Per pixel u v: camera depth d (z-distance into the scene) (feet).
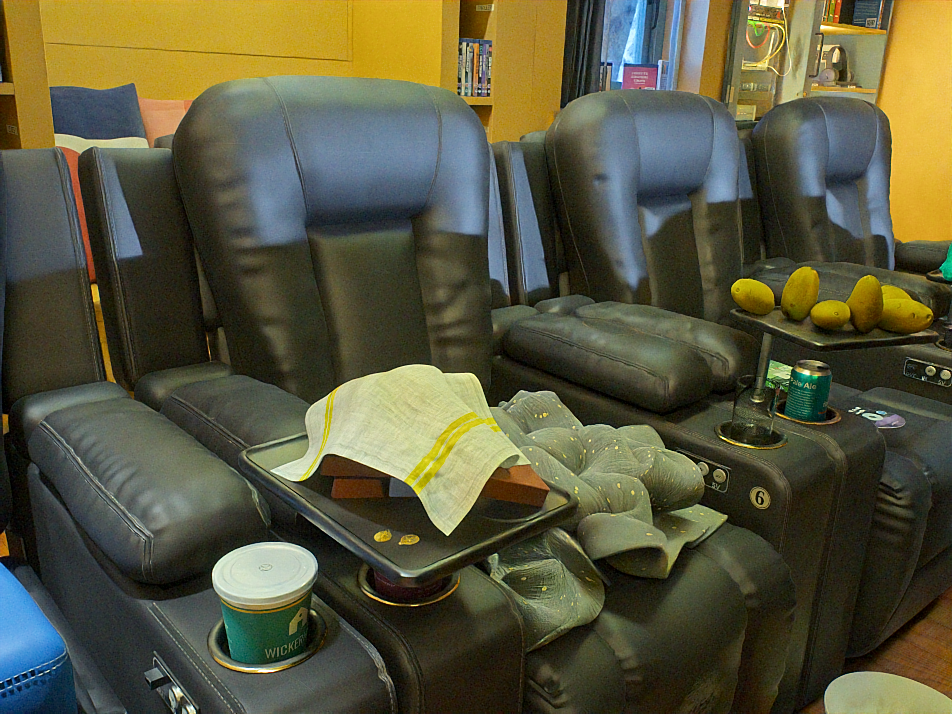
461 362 5.215
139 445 3.250
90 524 3.010
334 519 2.576
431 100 5.030
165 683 2.734
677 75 11.510
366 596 2.968
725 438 4.418
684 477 3.994
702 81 11.335
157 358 4.479
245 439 3.497
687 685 3.516
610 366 4.806
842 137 8.089
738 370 4.975
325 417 2.880
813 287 4.860
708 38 11.189
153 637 2.791
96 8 7.811
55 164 4.136
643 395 4.642
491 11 8.883
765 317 5.060
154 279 4.460
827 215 8.067
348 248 4.785
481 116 9.263
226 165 4.224
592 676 3.201
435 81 8.629
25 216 4.070
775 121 7.858
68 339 4.193
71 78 7.822
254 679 2.541
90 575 3.266
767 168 7.969
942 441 5.401
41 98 6.288
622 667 3.332
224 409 3.700
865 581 5.065
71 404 3.912
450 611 2.911
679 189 6.715
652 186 6.440
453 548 2.449
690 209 6.822
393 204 4.927
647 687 3.360
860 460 4.576
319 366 4.561
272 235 4.379
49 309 4.140
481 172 5.268
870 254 8.723
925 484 5.001
